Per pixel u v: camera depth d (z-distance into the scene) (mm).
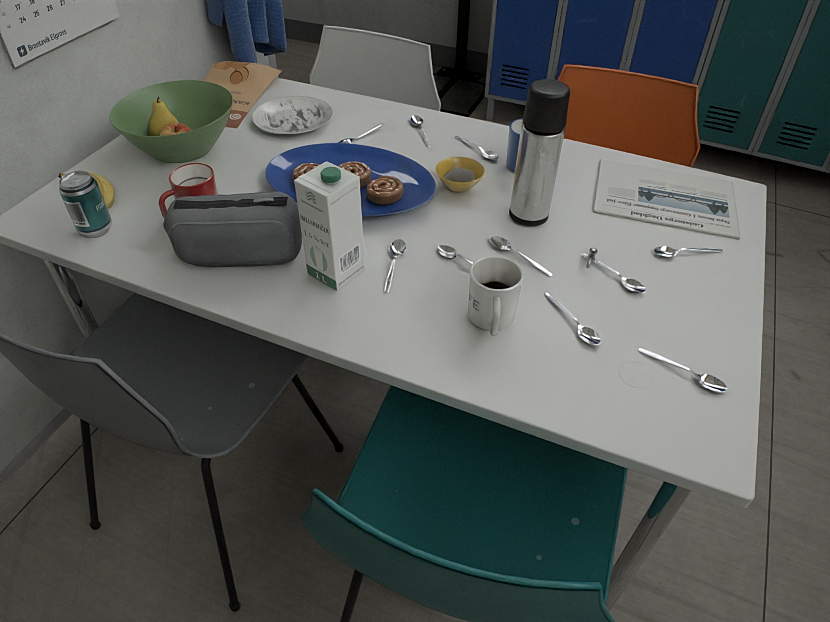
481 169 1251
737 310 1018
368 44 1708
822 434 1704
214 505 1205
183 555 1447
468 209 1211
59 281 1280
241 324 991
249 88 1546
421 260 1100
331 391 1803
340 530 741
